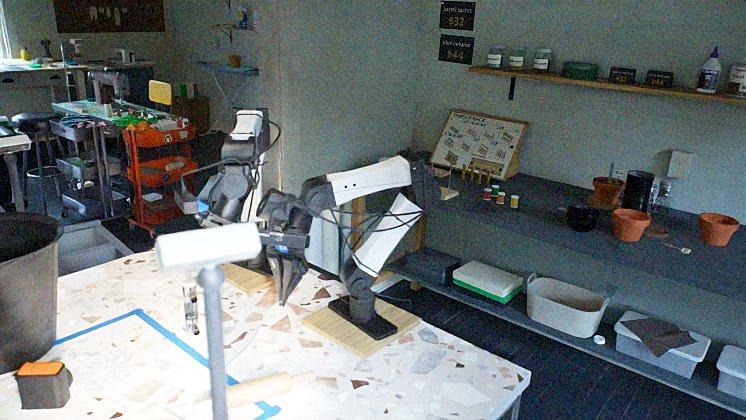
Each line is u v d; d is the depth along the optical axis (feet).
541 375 8.883
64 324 4.382
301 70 8.200
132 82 21.409
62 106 15.105
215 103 23.463
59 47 20.720
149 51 23.431
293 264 3.855
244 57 21.558
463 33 9.621
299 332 4.412
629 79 7.734
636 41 7.946
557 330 8.622
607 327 8.763
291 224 3.976
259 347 4.202
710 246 6.842
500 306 9.184
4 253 4.226
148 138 12.299
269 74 7.997
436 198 4.200
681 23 7.545
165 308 4.663
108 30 21.858
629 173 7.480
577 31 8.422
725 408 8.315
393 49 9.740
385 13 9.335
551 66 8.800
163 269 1.647
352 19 8.760
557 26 8.590
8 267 3.508
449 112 10.185
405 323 4.502
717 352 8.285
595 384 8.727
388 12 9.388
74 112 14.541
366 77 9.370
